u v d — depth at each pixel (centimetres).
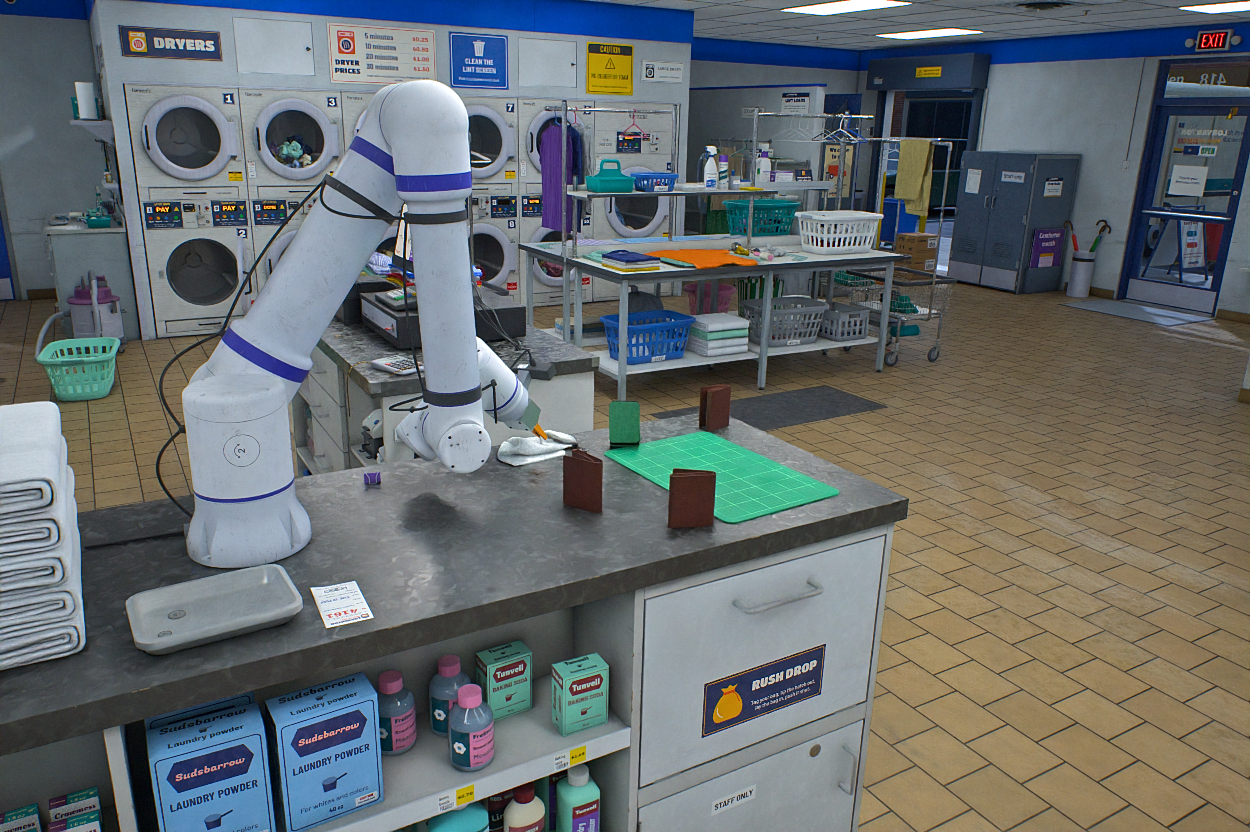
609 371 598.1
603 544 161.3
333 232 161.0
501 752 158.6
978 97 1151.4
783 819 194.9
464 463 168.5
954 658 324.4
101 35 677.8
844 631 188.3
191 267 817.3
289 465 154.6
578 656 181.4
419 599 141.4
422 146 149.7
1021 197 1034.6
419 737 161.9
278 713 135.3
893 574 384.6
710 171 639.5
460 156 153.3
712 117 1138.6
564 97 872.1
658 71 913.9
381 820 143.5
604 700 165.1
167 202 728.3
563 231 625.2
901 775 264.9
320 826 141.1
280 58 741.7
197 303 760.0
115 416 559.3
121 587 142.8
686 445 211.3
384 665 162.2
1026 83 1101.2
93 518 166.7
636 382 660.5
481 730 151.7
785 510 177.5
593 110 638.3
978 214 1087.2
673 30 909.3
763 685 180.1
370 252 167.1
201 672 121.6
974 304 990.9
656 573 156.4
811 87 981.2
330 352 295.7
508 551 157.8
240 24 721.1
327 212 161.1
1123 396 655.4
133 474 470.7
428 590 144.1
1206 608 363.1
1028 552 407.8
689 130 1184.5
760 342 640.6
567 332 648.1
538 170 878.7
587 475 172.9
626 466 197.4
